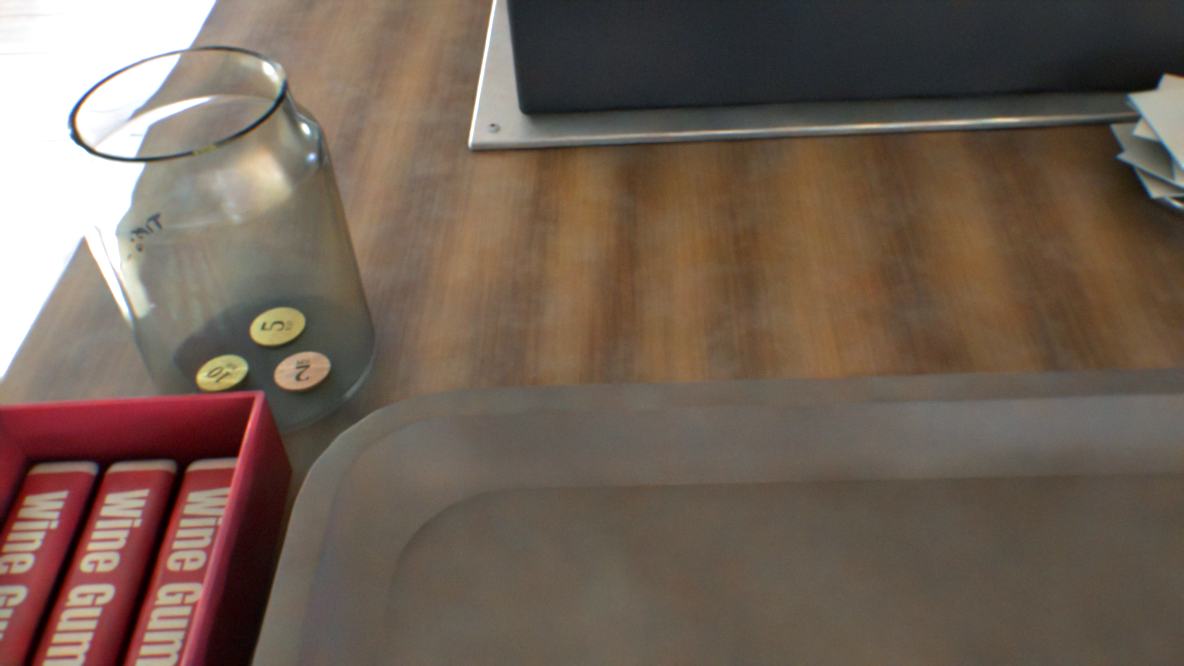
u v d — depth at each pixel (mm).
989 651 335
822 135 584
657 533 374
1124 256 500
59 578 388
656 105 597
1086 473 381
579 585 361
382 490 386
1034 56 572
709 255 520
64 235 2131
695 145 586
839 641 341
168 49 2649
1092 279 490
